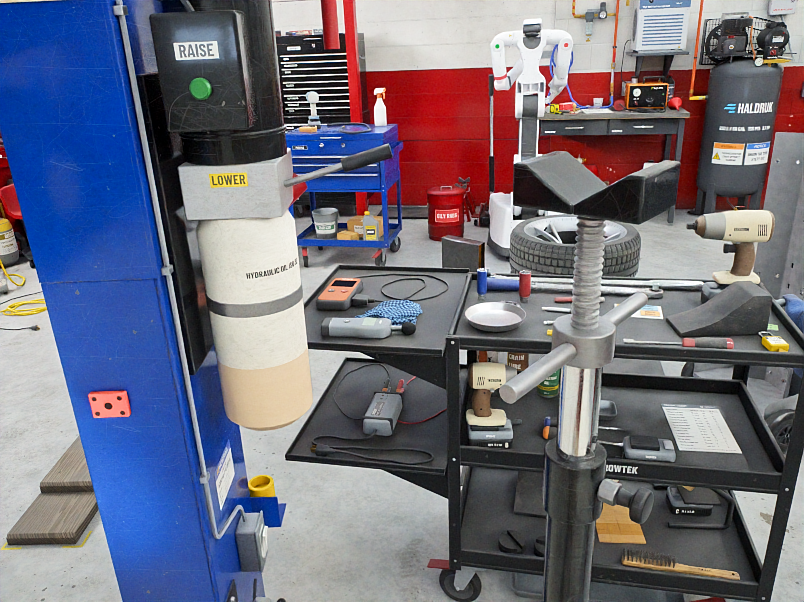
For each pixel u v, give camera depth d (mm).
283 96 5734
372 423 1809
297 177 1099
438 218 5202
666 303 1749
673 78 5506
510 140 5995
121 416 1120
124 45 931
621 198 487
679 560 1789
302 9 5948
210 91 927
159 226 1028
